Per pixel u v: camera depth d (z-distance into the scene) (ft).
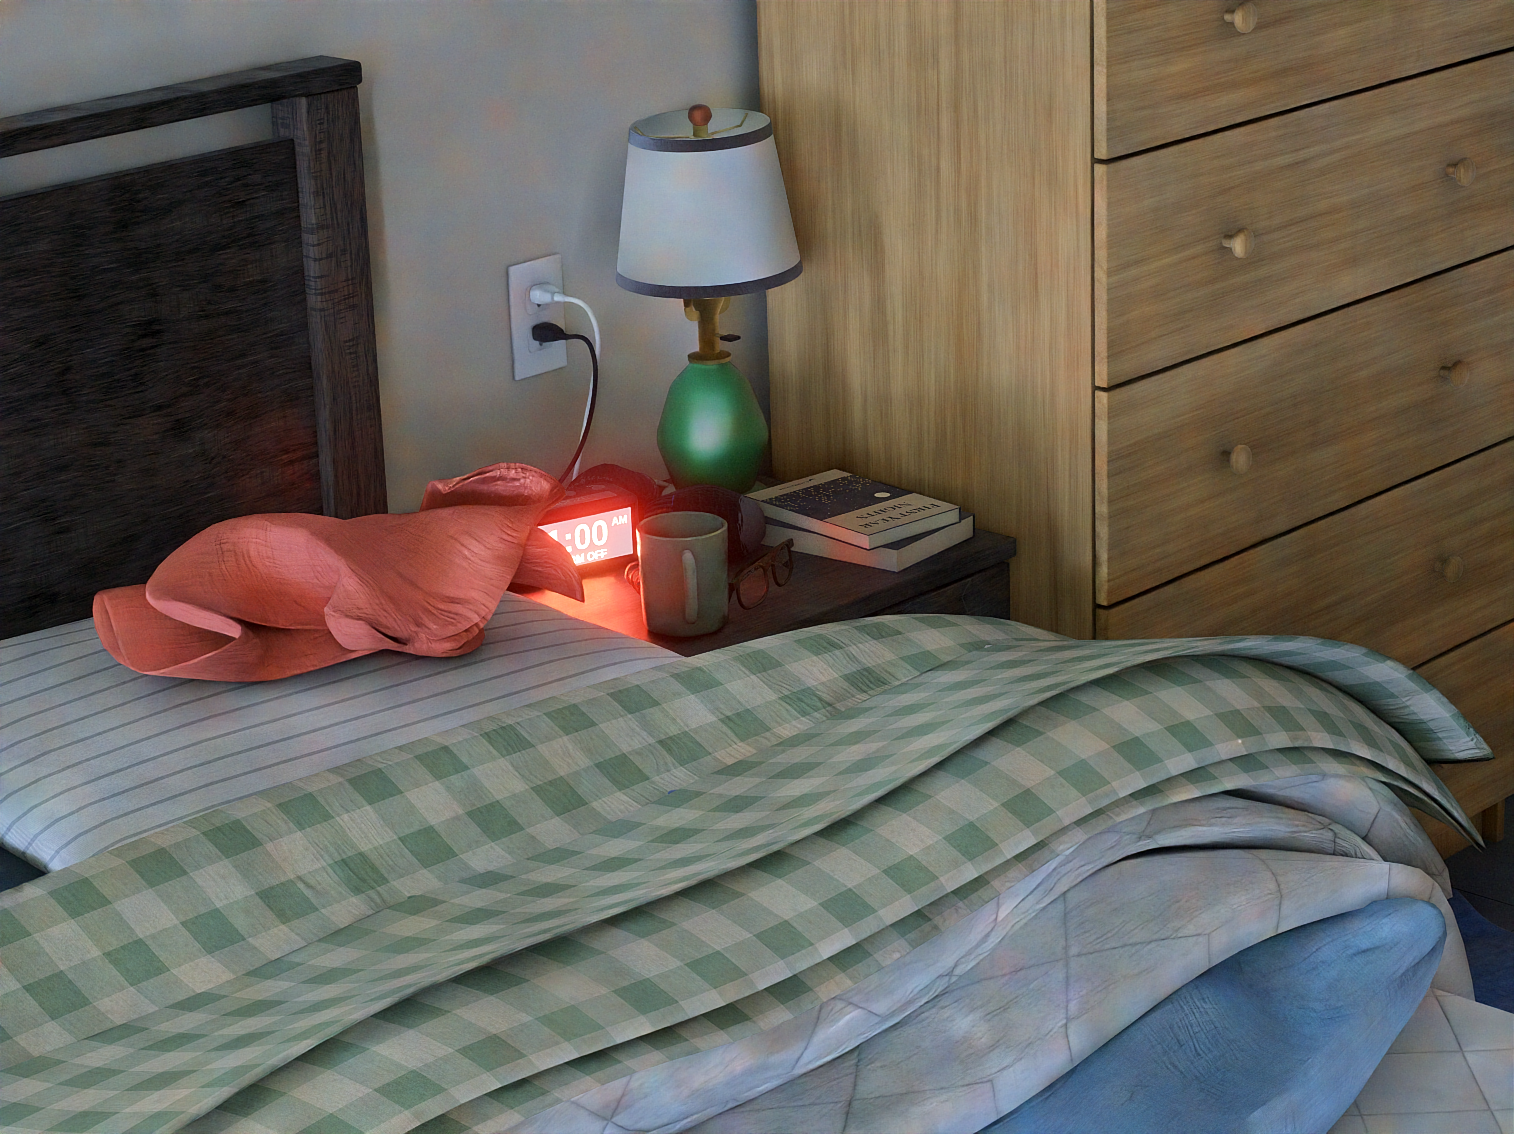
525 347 11.137
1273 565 11.798
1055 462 11.131
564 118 11.089
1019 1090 7.246
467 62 10.741
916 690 8.211
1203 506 11.425
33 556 9.688
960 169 11.094
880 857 7.105
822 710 8.238
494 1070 6.198
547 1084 6.282
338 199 10.173
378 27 10.453
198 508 10.084
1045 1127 7.209
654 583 10.101
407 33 10.541
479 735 7.835
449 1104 6.094
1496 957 12.366
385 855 7.430
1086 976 7.460
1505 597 12.985
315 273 10.174
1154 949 7.495
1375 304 11.942
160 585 8.850
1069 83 10.694
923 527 10.744
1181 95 10.893
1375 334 11.979
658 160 10.824
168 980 6.936
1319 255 11.632
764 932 6.807
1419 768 8.495
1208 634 11.593
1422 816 12.856
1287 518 11.804
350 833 7.441
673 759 7.974
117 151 9.843
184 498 10.039
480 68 10.785
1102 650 8.209
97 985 6.872
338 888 7.305
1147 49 10.719
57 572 9.760
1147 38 10.708
